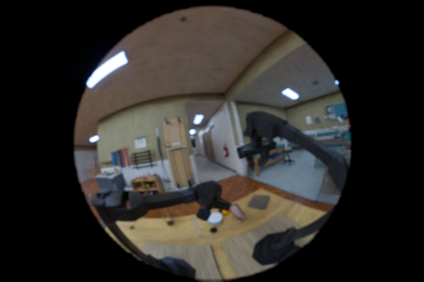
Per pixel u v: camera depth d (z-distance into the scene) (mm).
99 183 961
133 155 2017
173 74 1530
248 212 463
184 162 2455
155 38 426
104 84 542
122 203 75
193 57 1169
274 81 1695
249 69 1531
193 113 3764
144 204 107
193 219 475
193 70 1576
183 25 356
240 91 2124
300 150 3353
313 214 138
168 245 202
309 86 1347
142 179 1806
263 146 276
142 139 2135
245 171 2745
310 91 1624
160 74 1372
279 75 1377
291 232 91
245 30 493
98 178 976
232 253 164
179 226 394
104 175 1204
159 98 2321
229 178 2822
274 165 2853
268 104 3642
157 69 1184
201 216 250
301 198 826
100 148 1452
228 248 201
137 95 1706
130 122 2004
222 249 206
